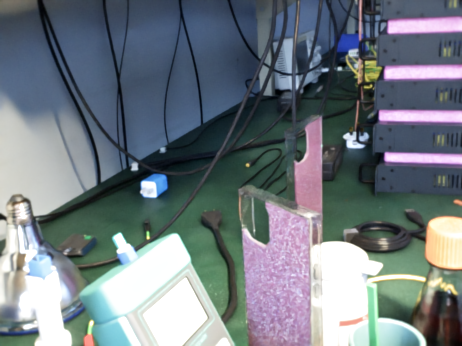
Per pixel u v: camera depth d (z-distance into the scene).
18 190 0.893
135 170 1.075
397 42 0.817
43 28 0.909
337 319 0.479
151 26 1.252
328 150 1.013
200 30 1.492
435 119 0.851
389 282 0.623
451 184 0.855
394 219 0.786
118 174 1.057
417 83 0.827
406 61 0.823
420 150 0.852
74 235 0.764
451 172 0.850
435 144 0.843
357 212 0.817
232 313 0.577
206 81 1.547
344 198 0.873
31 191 0.921
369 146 1.139
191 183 0.983
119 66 1.141
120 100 1.130
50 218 0.849
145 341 0.342
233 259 0.698
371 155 1.079
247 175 1.008
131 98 1.191
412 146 0.854
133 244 0.757
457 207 0.814
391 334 0.431
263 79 1.709
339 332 0.481
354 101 1.574
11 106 0.868
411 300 0.586
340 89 1.763
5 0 0.844
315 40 1.104
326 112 1.461
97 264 0.694
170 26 1.334
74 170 1.024
